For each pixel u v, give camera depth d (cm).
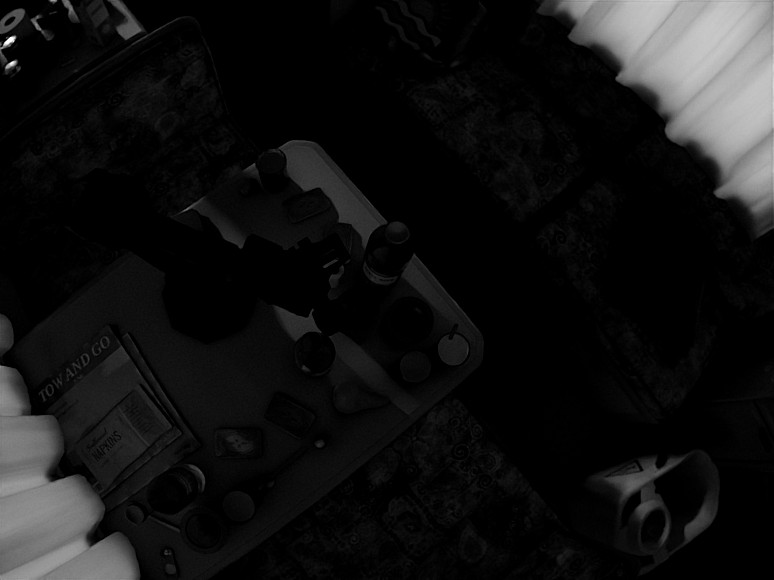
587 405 168.2
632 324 128.6
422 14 136.0
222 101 128.8
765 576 139.4
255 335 93.7
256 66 193.8
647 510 114.0
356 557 106.7
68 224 51.4
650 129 125.2
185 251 54.1
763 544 137.3
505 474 116.5
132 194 53.2
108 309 91.5
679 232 126.3
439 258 177.6
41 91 92.2
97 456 80.9
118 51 98.5
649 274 120.8
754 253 113.8
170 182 128.4
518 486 115.9
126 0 183.2
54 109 94.0
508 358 169.9
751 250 114.3
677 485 140.8
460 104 142.5
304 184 103.8
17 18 87.3
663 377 125.6
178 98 112.5
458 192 153.7
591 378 154.6
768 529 129.7
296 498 85.9
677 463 122.5
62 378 85.4
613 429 166.6
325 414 91.0
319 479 87.4
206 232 96.1
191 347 91.6
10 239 102.9
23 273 116.0
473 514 112.6
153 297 93.3
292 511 85.2
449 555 108.6
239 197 101.4
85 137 98.2
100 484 80.7
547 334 163.5
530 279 150.2
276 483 86.3
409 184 184.2
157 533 80.4
